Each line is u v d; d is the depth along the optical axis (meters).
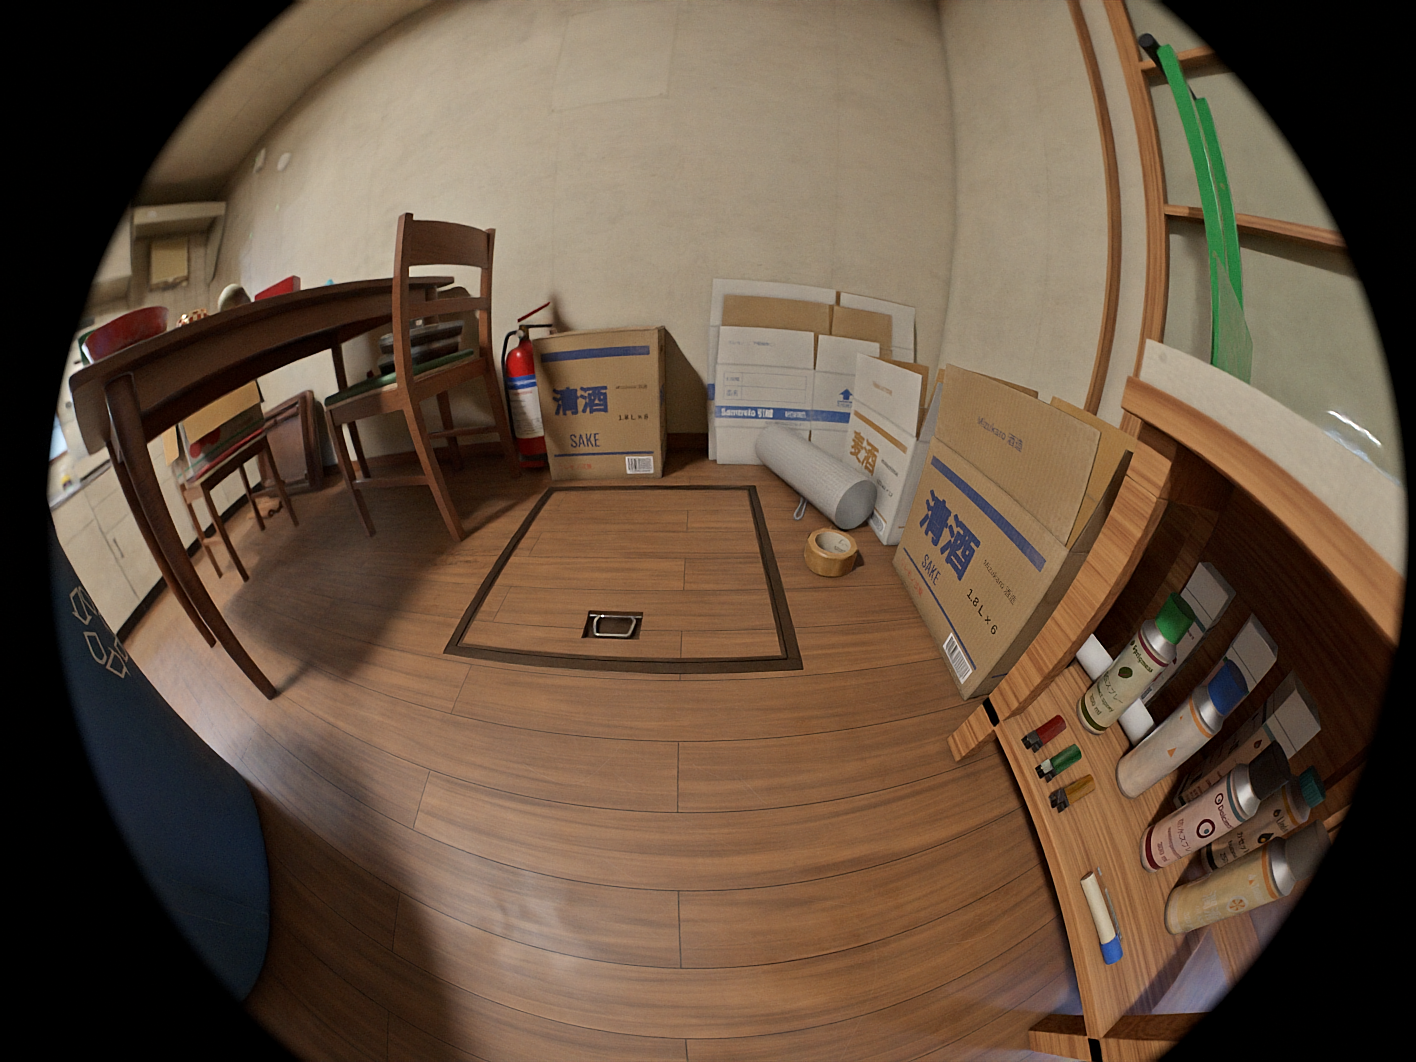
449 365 0.721
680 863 0.296
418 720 0.381
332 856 0.133
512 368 0.926
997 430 0.418
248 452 0.465
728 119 0.651
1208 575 0.167
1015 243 0.611
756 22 0.353
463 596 0.620
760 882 0.278
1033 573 0.360
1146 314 0.281
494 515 0.881
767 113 0.636
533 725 0.425
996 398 0.407
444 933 0.138
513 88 0.431
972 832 0.292
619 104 0.577
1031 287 0.618
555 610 0.619
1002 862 0.241
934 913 0.211
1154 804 0.133
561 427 0.969
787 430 1.077
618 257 0.913
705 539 0.831
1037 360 0.676
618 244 0.888
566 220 0.815
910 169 0.729
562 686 0.488
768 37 0.407
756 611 0.648
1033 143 0.337
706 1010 0.135
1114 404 0.457
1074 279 0.464
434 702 0.416
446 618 0.565
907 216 0.841
